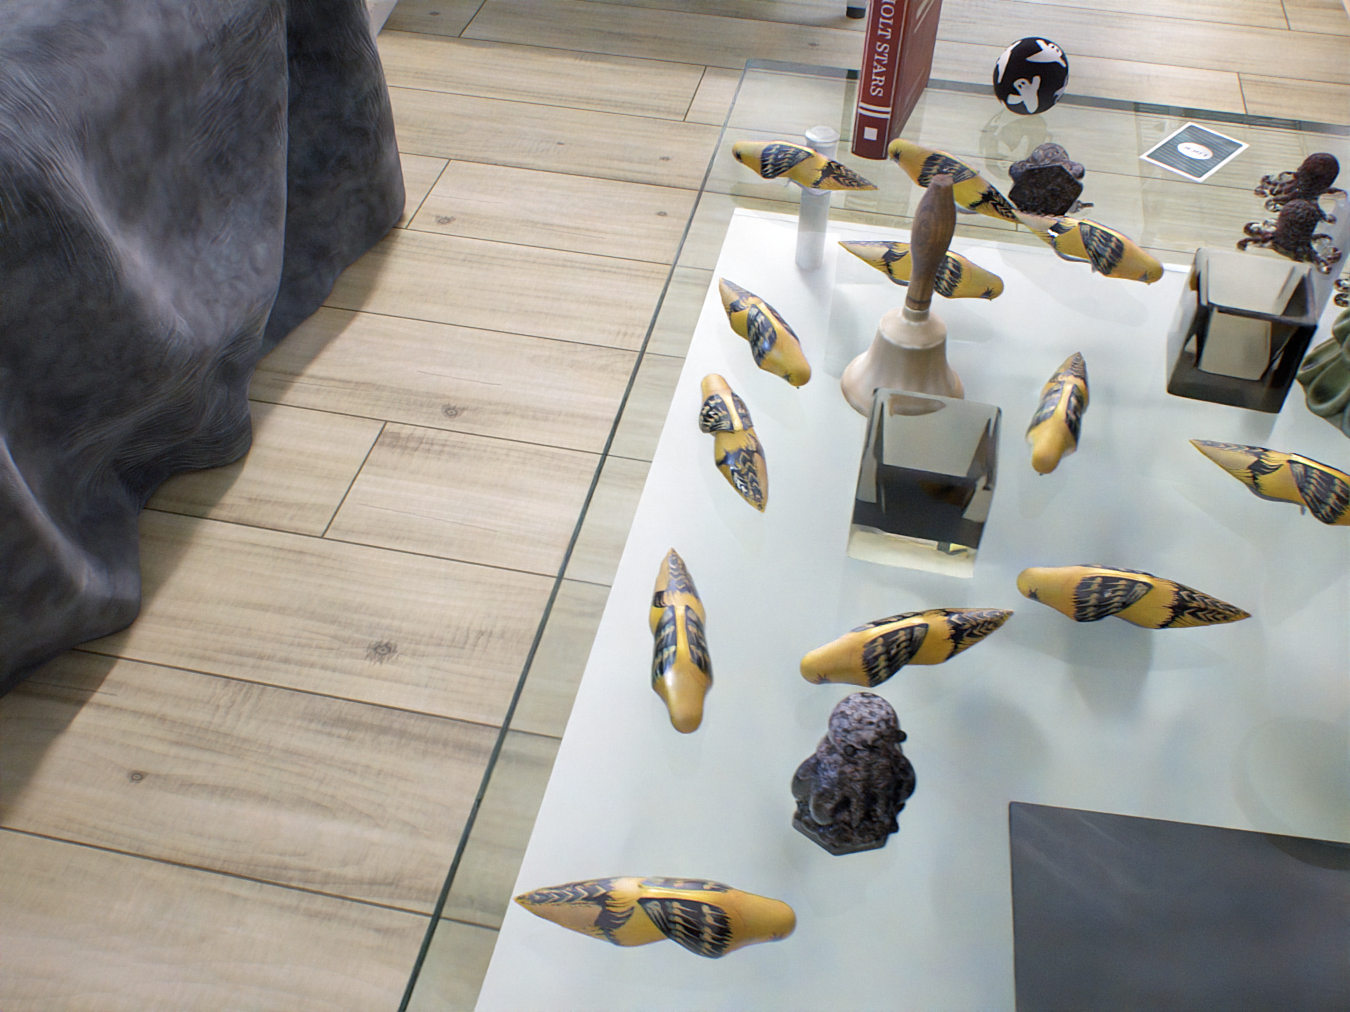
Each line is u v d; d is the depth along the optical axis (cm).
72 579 118.3
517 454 147.6
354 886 109.3
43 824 112.8
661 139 198.6
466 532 138.8
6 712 121.0
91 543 127.3
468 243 177.5
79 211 117.9
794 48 221.4
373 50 163.9
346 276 171.4
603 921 58.0
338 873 110.1
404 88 208.3
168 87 133.6
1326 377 87.4
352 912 107.6
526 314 166.4
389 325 164.1
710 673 68.4
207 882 109.2
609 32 224.2
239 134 146.2
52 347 120.4
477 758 118.6
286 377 156.4
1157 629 72.5
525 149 195.6
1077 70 218.0
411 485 143.7
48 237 116.0
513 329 164.1
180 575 133.5
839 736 59.4
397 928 106.7
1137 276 96.3
